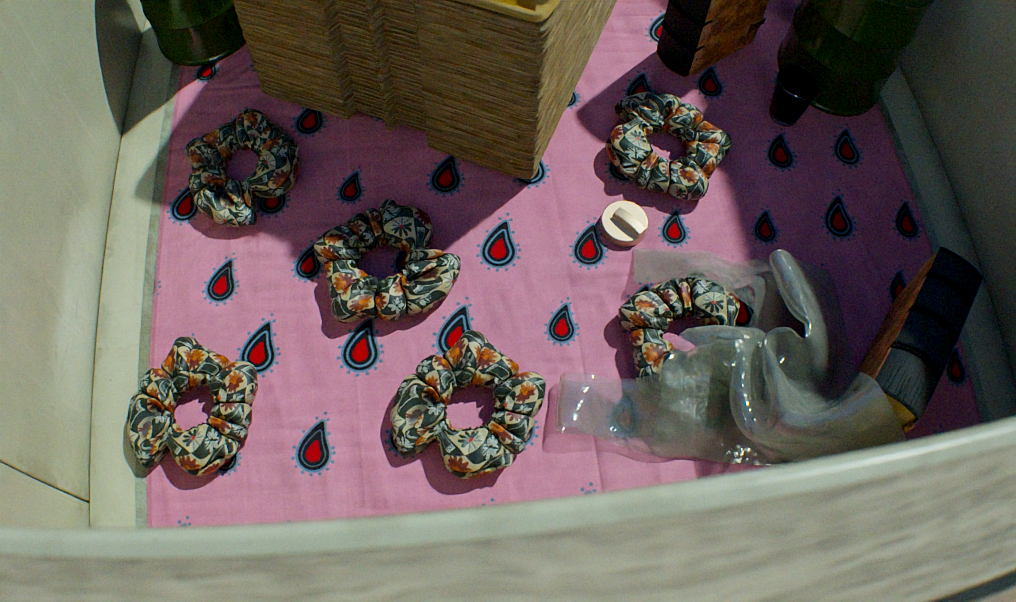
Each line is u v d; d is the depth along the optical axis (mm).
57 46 625
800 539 232
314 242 740
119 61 785
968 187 753
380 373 689
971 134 731
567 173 774
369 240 716
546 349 701
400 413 651
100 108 735
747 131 801
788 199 768
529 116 671
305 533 239
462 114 706
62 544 232
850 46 718
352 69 734
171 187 763
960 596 223
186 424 666
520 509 244
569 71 738
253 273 726
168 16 752
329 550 236
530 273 730
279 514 637
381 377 688
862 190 776
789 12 877
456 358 671
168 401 651
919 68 812
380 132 791
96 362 689
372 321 709
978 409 680
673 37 787
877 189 777
